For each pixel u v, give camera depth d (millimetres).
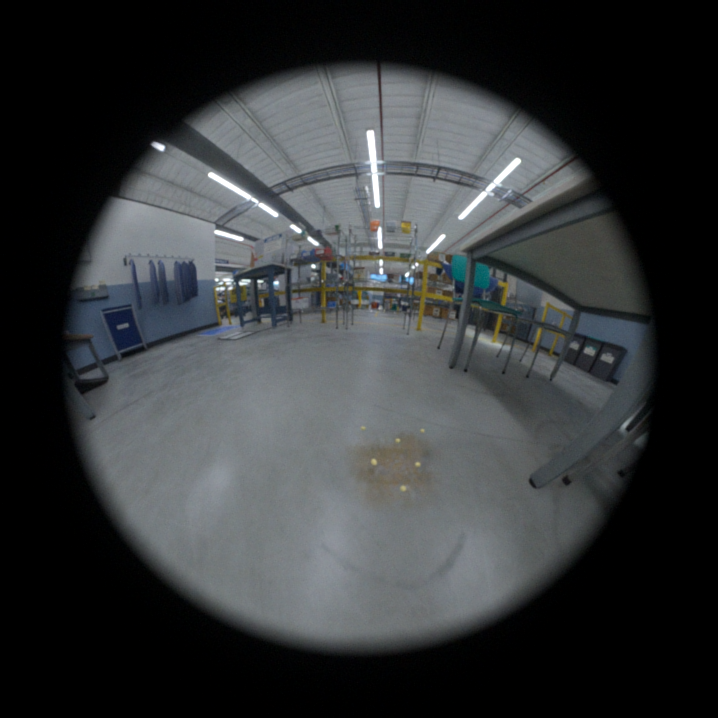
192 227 1000
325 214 3808
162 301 1000
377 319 2594
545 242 152
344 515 158
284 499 168
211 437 237
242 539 76
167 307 1122
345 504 178
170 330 1264
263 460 234
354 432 353
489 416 367
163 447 135
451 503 158
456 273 800
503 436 275
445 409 430
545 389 458
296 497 177
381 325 1966
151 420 170
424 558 79
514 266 408
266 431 314
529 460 173
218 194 1393
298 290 1803
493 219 2331
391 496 193
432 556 79
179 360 626
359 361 790
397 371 695
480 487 169
